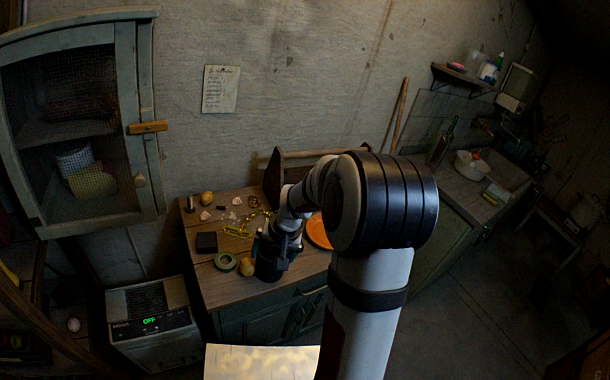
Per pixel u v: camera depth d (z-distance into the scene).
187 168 0.796
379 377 0.159
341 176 0.157
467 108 1.521
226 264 0.664
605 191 1.798
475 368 1.198
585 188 2.040
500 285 1.829
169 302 0.772
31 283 0.347
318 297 0.949
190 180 0.829
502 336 1.403
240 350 0.509
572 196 2.200
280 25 0.668
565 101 2.126
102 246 0.763
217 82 0.676
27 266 0.370
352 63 0.879
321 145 1.062
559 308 1.649
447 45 1.071
